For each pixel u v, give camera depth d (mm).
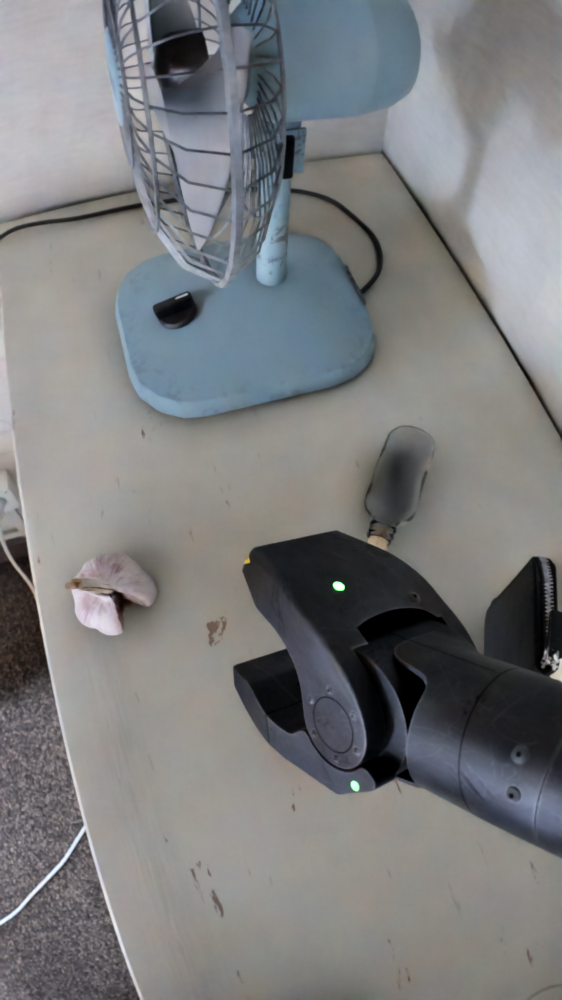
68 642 455
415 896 389
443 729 253
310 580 317
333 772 293
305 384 545
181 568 486
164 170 681
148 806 408
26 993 923
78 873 1049
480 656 280
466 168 585
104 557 449
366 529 509
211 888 386
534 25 414
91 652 453
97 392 554
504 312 601
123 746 425
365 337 561
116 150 637
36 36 489
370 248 653
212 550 494
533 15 409
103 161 644
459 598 487
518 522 519
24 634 1246
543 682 250
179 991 351
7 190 630
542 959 368
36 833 1075
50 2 462
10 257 627
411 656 285
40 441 529
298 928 377
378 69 350
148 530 499
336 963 367
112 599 437
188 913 377
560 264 499
